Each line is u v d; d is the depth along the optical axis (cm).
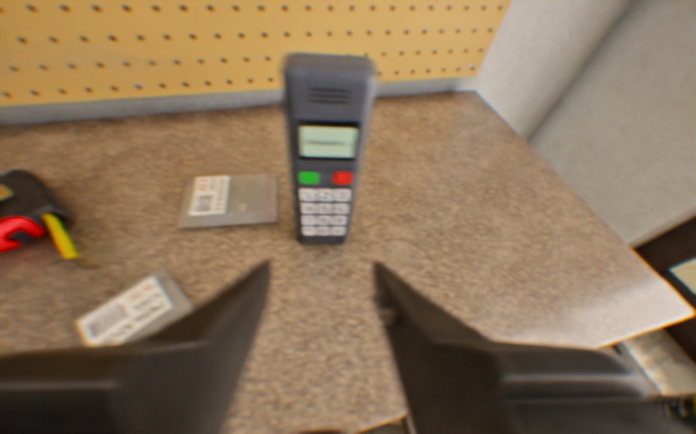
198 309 8.0
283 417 17.6
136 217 25.4
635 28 42.5
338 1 30.2
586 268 26.0
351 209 21.1
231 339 8.3
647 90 42.4
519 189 31.6
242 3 28.2
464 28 36.3
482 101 42.5
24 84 28.9
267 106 37.2
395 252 25.4
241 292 9.1
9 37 25.7
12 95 29.4
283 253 24.4
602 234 28.6
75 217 24.9
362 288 23.1
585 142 51.9
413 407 8.5
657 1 39.8
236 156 31.1
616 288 25.0
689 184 39.8
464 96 42.9
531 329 22.2
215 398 7.6
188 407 6.3
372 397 18.6
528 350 5.1
